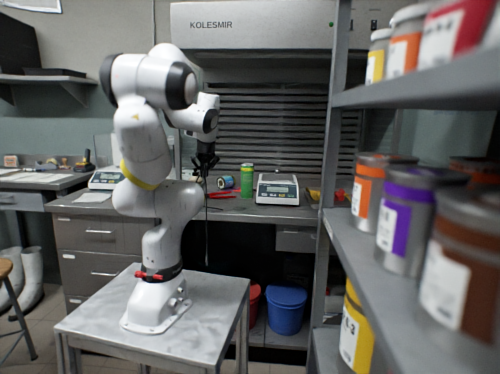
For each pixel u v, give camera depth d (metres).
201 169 1.243
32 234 2.254
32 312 2.004
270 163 1.786
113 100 0.668
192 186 0.830
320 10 1.138
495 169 0.582
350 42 1.153
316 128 1.713
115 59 0.645
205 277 1.075
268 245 2.078
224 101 1.772
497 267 0.283
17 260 2.043
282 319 1.552
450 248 0.315
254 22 1.171
